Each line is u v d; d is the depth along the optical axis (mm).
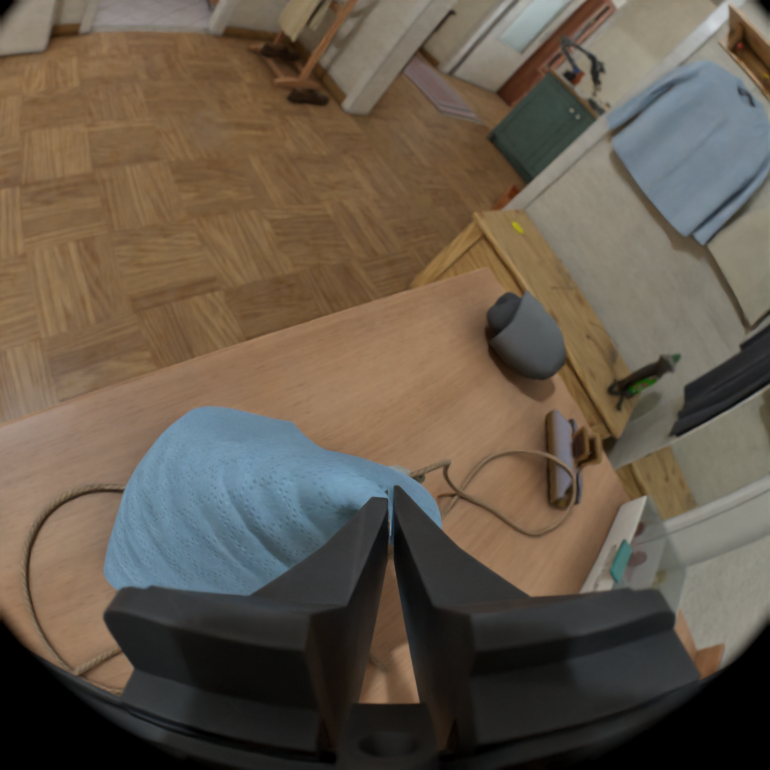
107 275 1105
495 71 4322
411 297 385
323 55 2385
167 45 1825
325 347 306
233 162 1643
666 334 1537
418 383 337
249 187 1621
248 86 1994
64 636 117
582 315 1585
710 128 1150
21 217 985
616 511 396
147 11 1908
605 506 390
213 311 1267
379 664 196
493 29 3616
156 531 140
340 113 2326
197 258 1325
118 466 187
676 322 1497
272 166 1760
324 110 2251
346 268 1685
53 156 1146
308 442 227
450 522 284
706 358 1427
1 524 128
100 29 1597
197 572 135
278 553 126
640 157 1388
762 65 921
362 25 2134
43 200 1060
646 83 1304
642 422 1605
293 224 1650
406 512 98
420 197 2279
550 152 3141
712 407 988
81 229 1112
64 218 1087
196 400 233
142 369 1045
